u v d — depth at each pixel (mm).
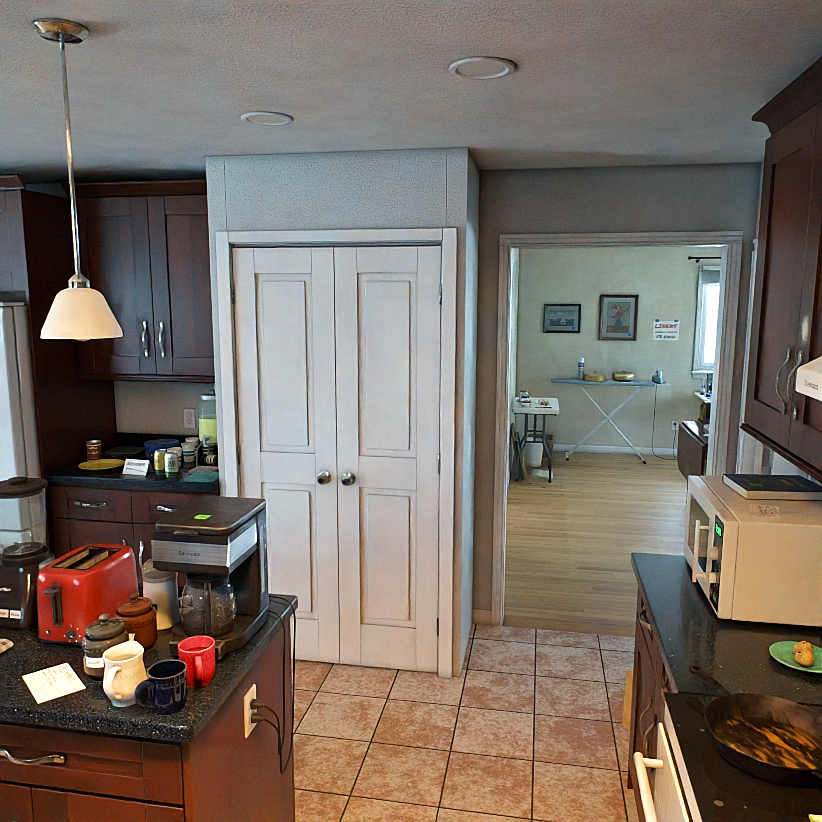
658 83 2157
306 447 3461
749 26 1697
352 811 2588
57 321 1743
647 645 2355
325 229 3267
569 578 4712
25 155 3297
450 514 3352
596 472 7515
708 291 8066
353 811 2588
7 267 3571
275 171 3267
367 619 3544
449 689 3388
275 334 3393
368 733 3047
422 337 3266
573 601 4360
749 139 2934
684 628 1998
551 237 3654
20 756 1673
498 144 3039
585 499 6526
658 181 3538
